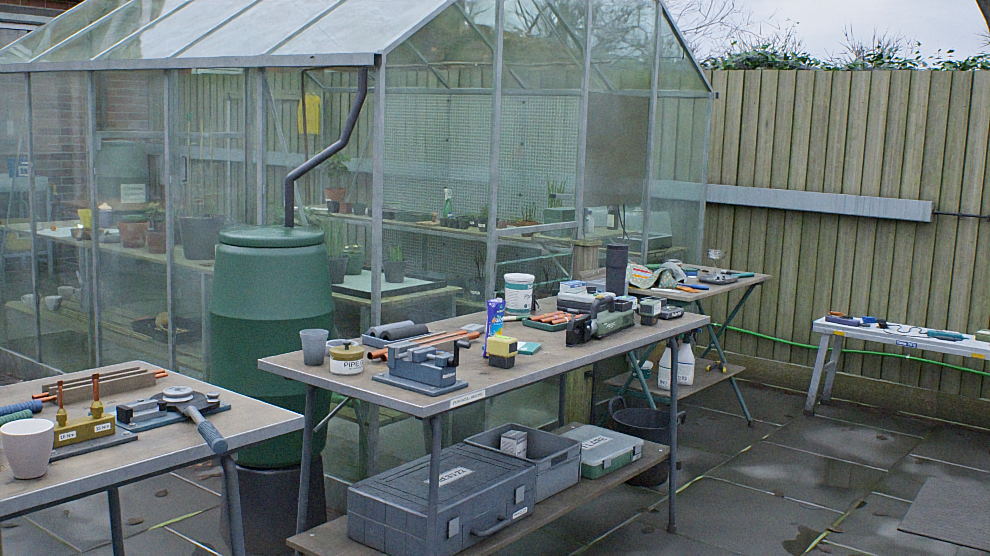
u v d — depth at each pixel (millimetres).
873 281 5013
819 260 5184
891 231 4920
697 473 3996
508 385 2391
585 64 4074
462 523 2510
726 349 5588
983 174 4611
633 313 3079
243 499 3105
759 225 5376
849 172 5031
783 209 5273
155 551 3089
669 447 3417
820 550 3283
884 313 4986
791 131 5201
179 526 3290
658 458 3299
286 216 3096
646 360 4475
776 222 5310
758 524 3489
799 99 5157
